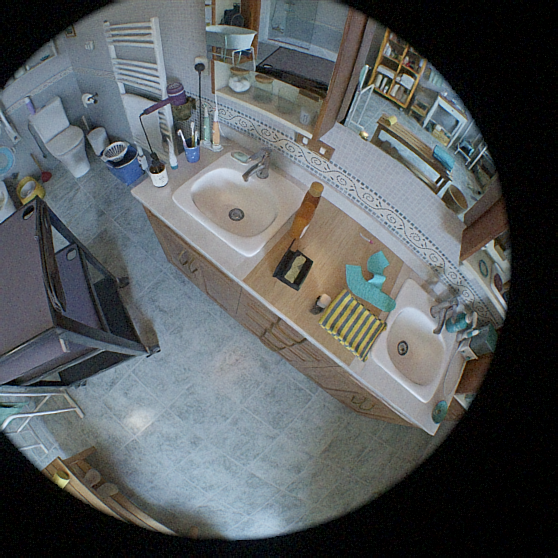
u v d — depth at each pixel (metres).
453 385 0.638
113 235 1.896
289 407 1.392
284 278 0.830
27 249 0.671
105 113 1.902
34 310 0.587
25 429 1.159
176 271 1.777
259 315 1.070
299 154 0.943
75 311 0.971
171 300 1.689
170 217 0.946
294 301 0.815
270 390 1.445
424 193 0.628
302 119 0.704
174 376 1.476
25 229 0.705
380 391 0.673
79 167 2.085
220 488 1.129
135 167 2.002
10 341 0.538
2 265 0.644
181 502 1.059
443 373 0.670
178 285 1.734
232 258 0.878
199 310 1.664
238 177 1.048
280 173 1.050
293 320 0.789
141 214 1.978
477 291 0.624
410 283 0.822
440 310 0.702
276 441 1.290
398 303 0.789
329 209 0.974
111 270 1.771
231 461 1.229
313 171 0.959
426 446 1.114
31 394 0.976
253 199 1.075
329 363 0.883
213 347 1.563
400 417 0.748
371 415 1.049
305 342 0.900
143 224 1.938
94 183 2.139
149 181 1.025
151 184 1.017
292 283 0.826
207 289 1.487
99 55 1.193
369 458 1.165
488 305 0.592
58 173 2.232
